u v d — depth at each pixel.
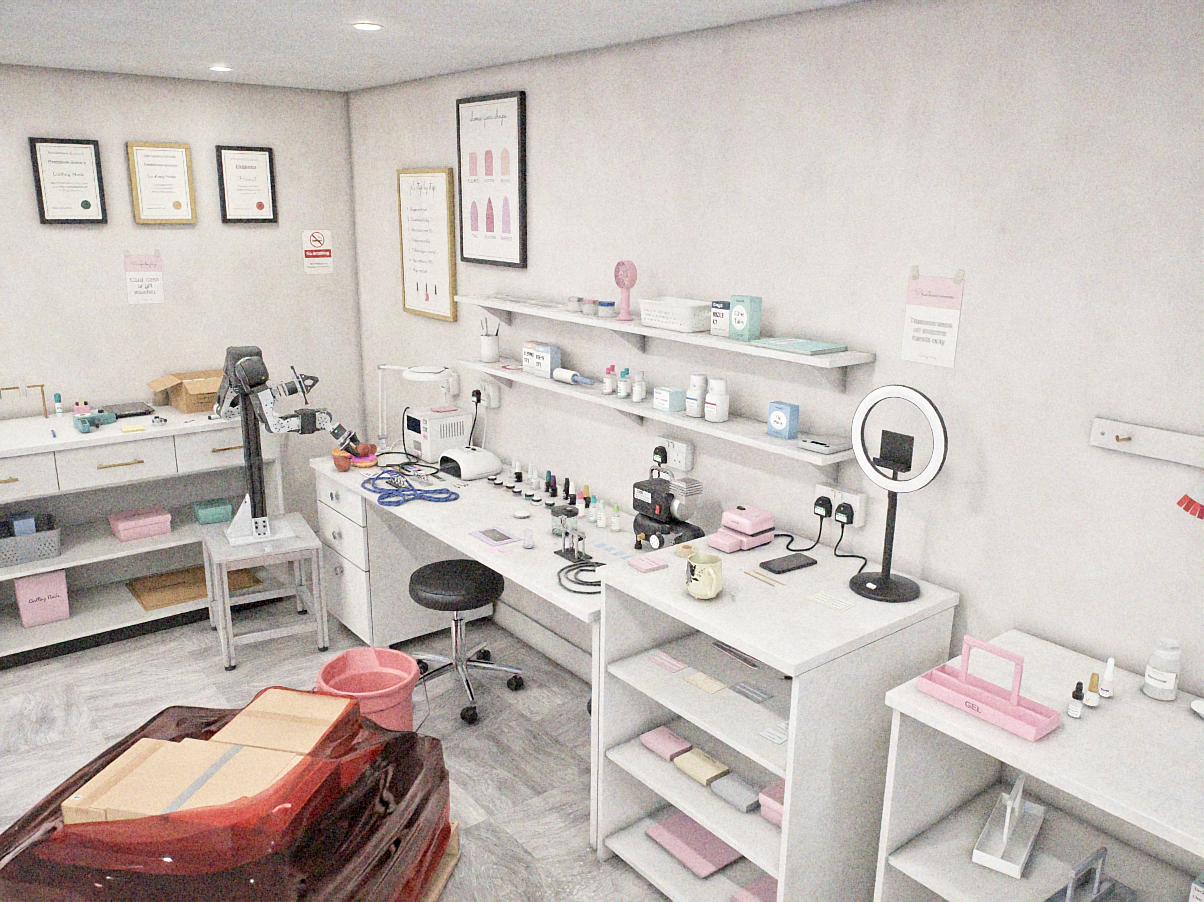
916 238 2.319
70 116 3.905
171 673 3.744
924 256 2.309
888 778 2.008
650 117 2.980
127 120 4.035
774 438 2.604
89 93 3.929
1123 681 2.009
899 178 2.330
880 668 2.191
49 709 3.472
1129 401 1.989
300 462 4.841
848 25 2.376
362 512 3.676
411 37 2.962
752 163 2.686
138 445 3.820
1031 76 2.044
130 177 4.081
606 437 3.408
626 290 3.027
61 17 2.705
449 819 2.893
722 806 2.389
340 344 4.840
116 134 4.021
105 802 1.985
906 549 2.480
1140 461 1.990
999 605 2.295
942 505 2.376
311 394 4.801
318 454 4.893
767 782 2.490
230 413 3.883
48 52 3.403
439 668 3.558
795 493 2.749
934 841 2.100
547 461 3.727
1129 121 1.907
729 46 2.687
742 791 2.410
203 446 3.981
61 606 3.950
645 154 3.024
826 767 2.137
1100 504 2.069
